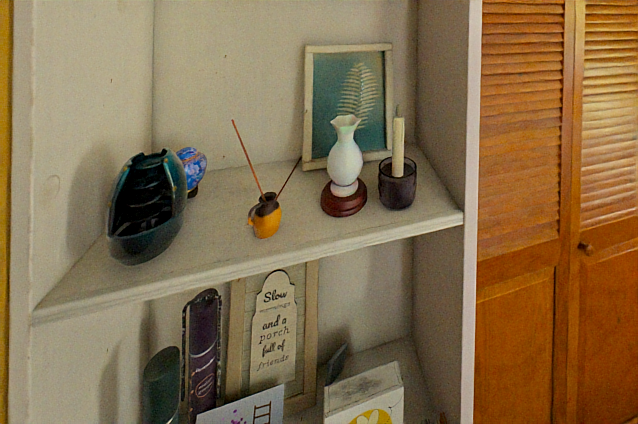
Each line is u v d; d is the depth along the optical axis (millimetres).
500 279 859
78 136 389
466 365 494
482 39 839
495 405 861
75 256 388
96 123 421
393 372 552
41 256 340
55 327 360
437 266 593
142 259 382
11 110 324
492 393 857
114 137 459
